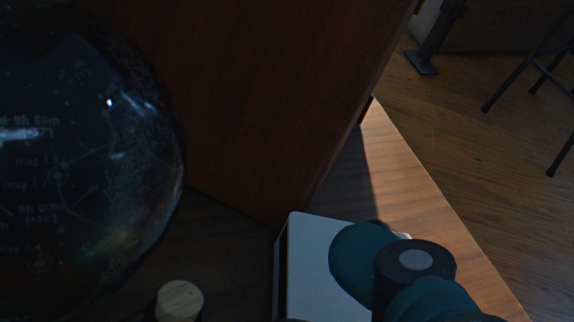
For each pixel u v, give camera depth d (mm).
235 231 410
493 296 468
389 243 186
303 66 352
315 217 407
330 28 337
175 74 370
